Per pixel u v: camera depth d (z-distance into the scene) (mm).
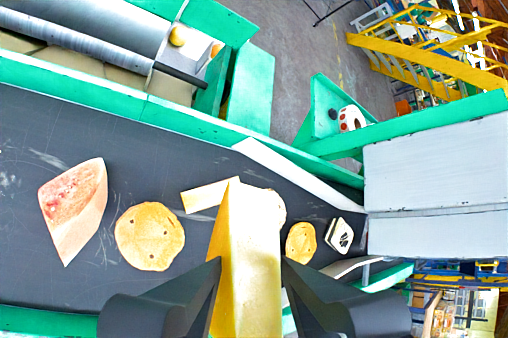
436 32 10601
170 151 344
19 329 128
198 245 348
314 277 87
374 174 348
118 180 286
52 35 325
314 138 475
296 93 1968
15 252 175
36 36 310
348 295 69
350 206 552
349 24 3361
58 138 235
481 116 221
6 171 182
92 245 247
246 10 1740
